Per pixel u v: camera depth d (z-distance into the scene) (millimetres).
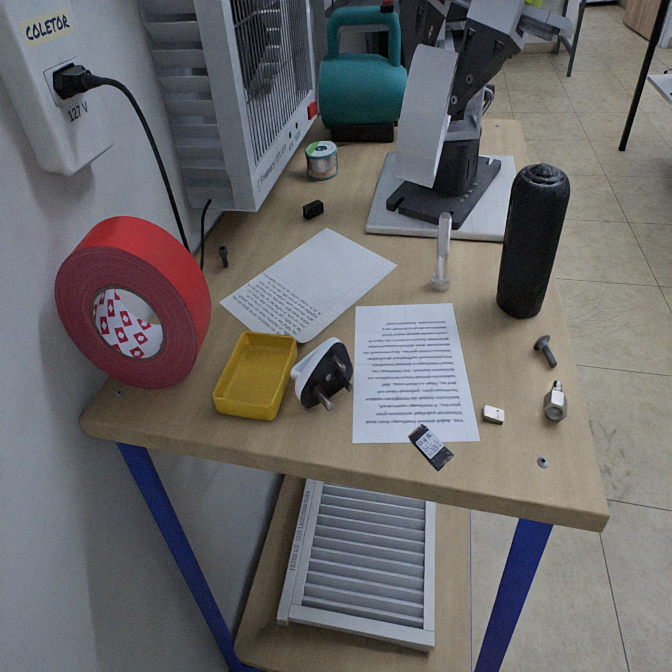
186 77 551
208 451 433
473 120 652
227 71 537
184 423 446
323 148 803
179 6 516
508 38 350
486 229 628
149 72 549
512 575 464
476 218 650
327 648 854
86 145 421
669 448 1281
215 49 527
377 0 1233
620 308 1700
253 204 629
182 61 549
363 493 1031
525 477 379
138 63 528
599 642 973
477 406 433
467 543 970
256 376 478
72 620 488
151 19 540
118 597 560
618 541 1115
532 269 474
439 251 537
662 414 1361
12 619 415
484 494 372
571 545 1117
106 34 477
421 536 960
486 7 353
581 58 3961
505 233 487
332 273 601
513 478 379
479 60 371
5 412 393
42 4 368
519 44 367
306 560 928
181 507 694
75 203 452
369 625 842
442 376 463
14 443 404
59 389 448
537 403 430
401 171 390
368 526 978
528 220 449
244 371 484
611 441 1310
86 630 510
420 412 433
